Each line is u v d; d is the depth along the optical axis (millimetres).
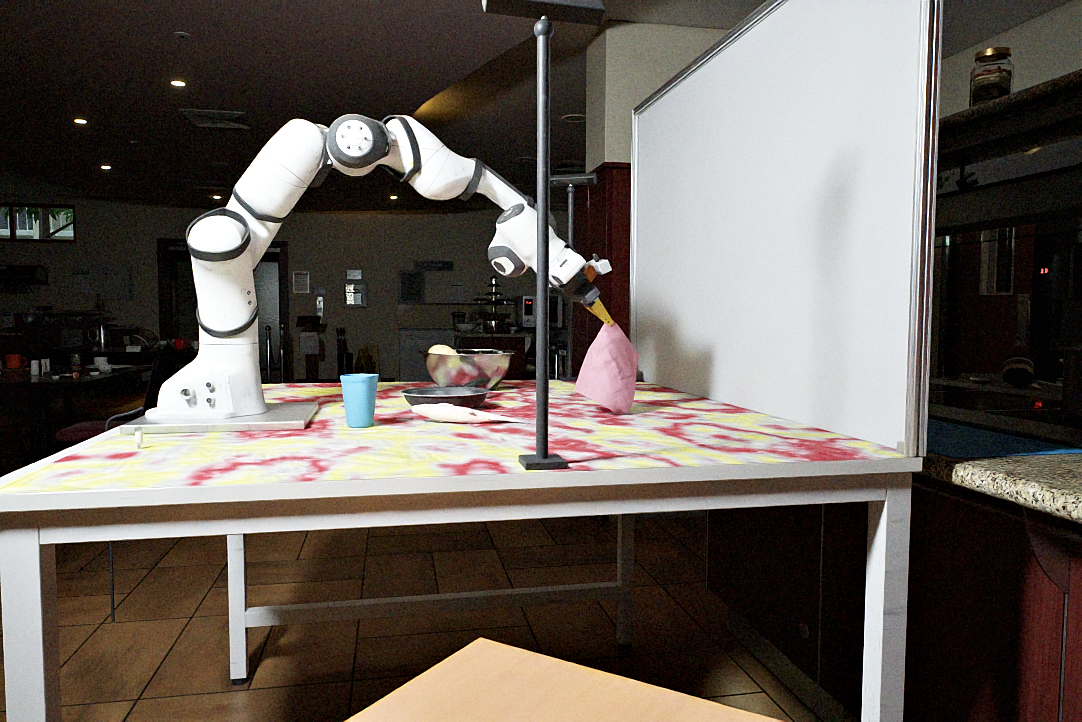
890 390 1260
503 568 3369
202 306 1480
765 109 1663
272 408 1605
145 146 6685
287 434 1369
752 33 1718
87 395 9668
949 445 1363
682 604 2962
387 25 3831
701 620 2809
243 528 992
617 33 4272
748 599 2370
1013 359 2489
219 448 1227
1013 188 1801
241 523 991
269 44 4112
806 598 2037
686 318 2109
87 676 2358
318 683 2323
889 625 1203
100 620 2784
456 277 12069
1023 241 4936
